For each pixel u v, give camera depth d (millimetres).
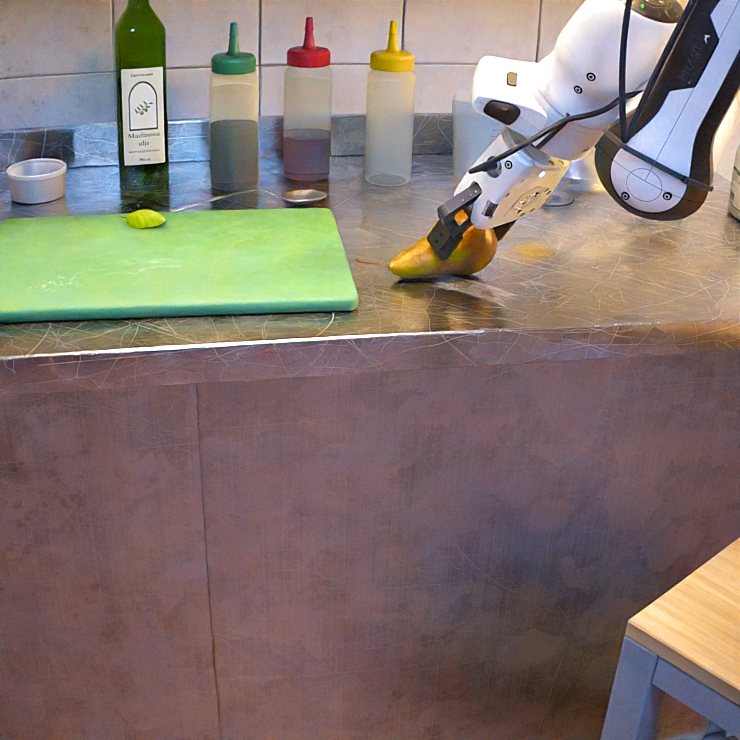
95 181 1417
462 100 1557
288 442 1115
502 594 1272
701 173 839
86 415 1031
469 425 1149
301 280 1099
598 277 1177
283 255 1157
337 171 1477
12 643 1142
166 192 1380
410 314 1071
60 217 1247
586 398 1163
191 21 1427
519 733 1399
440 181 1454
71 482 1062
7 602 1115
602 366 1148
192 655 1196
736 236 1322
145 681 1202
